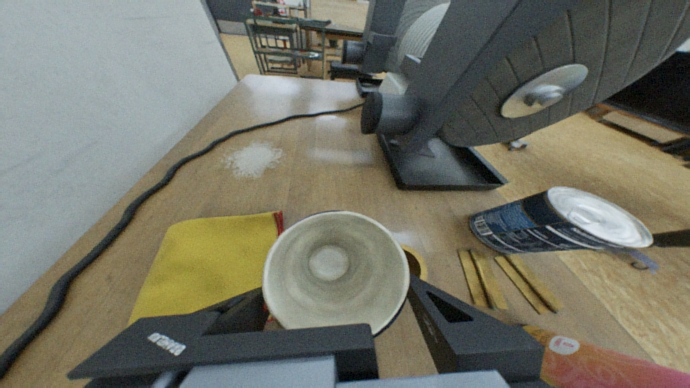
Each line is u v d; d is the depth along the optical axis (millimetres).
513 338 59
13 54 207
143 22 358
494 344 57
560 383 134
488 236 233
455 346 58
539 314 190
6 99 203
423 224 257
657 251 1118
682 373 101
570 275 225
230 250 199
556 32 155
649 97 893
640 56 178
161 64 399
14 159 209
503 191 1378
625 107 960
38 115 226
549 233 173
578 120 2717
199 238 200
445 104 188
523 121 260
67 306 158
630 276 980
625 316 834
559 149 1973
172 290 161
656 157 2072
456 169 355
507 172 1563
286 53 1774
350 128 436
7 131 204
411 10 453
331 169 322
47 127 233
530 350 56
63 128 248
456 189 309
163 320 57
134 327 55
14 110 208
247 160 316
